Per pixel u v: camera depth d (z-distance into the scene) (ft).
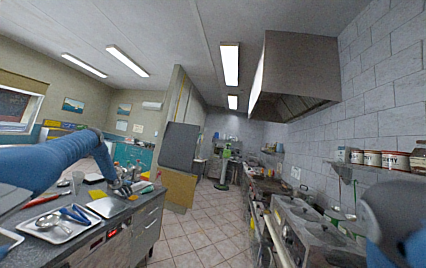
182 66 8.904
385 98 2.316
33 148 0.707
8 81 7.643
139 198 3.251
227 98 12.940
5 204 0.513
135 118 14.971
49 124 9.687
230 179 16.070
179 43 6.540
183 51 7.198
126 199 3.024
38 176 0.671
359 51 3.032
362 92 2.896
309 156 5.165
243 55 6.235
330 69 3.846
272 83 4.120
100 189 3.108
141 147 12.202
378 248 0.408
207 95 14.166
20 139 8.322
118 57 8.044
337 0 2.917
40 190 0.671
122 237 2.358
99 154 1.850
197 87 12.360
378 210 0.364
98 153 1.834
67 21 5.299
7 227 1.605
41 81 8.760
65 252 1.404
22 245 1.417
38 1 4.633
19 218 1.724
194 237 5.373
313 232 1.708
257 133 16.373
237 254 4.708
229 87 10.309
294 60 4.107
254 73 7.676
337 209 2.566
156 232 3.896
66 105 10.852
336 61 3.845
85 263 1.630
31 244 1.427
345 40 3.565
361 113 2.883
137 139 14.080
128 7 4.436
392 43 2.293
